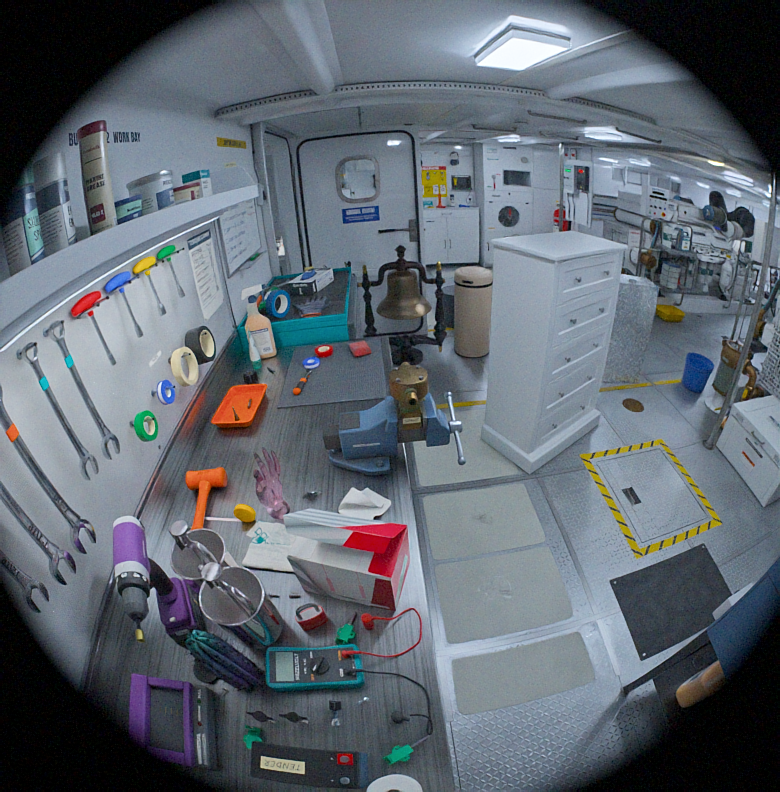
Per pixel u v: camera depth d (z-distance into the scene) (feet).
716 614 2.147
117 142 1.898
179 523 1.746
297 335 5.079
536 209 16.375
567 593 4.732
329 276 6.345
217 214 2.962
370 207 9.592
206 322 3.862
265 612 1.667
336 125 7.676
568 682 3.562
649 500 5.901
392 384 2.818
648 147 7.416
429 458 7.404
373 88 3.744
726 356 7.016
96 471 1.711
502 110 5.499
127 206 1.675
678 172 13.673
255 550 2.431
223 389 4.261
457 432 3.121
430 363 10.435
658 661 3.424
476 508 6.296
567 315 5.600
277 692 1.582
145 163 2.392
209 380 3.892
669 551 4.918
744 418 5.748
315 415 3.739
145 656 1.631
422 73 3.354
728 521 5.042
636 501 6.079
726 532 4.864
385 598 1.975
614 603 4.417
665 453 6.826
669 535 5.178
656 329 11.878
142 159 2.329
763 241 5.783
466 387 9.373
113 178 1.984
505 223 16.717
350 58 2.612
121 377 2.264
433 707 1.516
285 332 5.038
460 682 3.826
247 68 2.348
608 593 4.582
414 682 1.648
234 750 1.222
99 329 1.902
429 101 4.742
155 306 2.772
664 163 11.059
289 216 9.404
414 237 10.155
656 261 11.838
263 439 3.468
